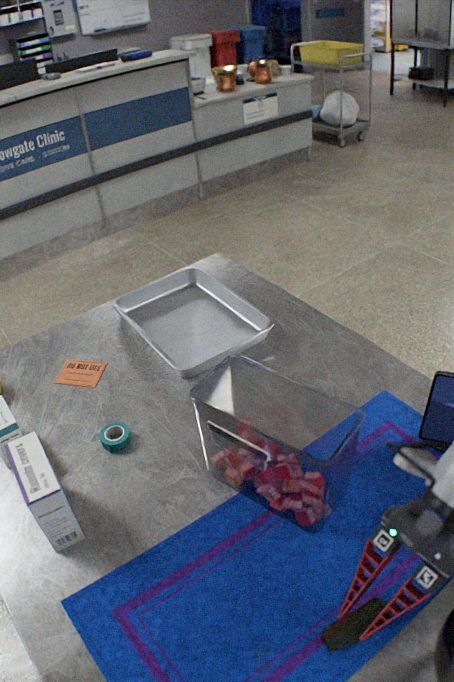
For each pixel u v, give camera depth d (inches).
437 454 29.88
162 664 22.06
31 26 197.11
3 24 180.46
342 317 98.27
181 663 22.02
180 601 24.68
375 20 334.41
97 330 44.66
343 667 20.83
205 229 134.49
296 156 164.09
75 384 39.22
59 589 25.91
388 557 21.33
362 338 39.82
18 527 29.37
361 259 114.50
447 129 188.35
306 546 26.36
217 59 239.21
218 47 235.30
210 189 150.56
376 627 20.74
